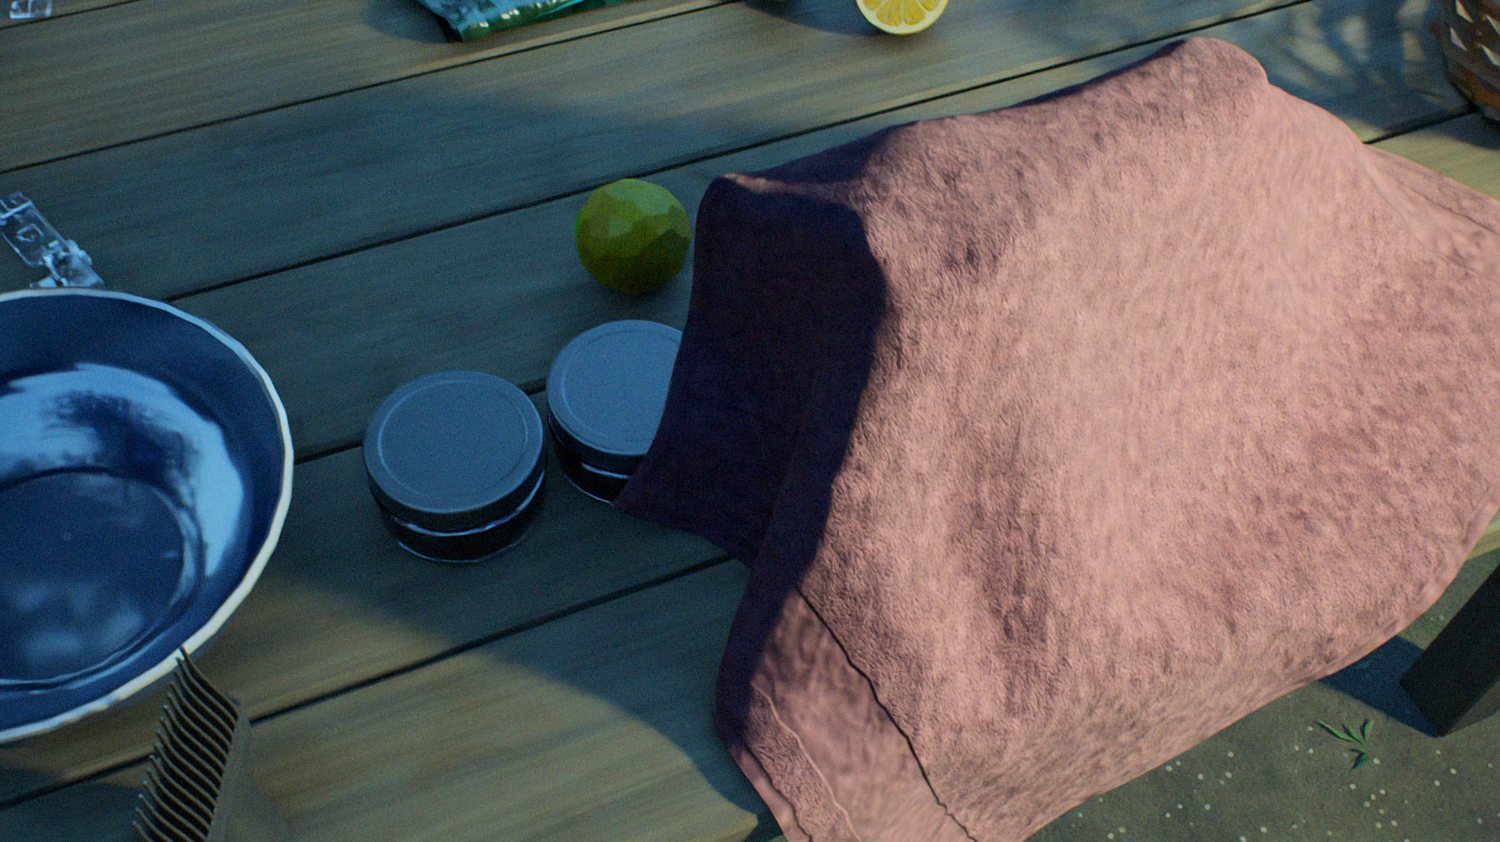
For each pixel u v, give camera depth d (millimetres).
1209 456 766
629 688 689
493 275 838
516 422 714
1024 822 794
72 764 655
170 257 835
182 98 913
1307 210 831
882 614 658
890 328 635
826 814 664
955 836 767
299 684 683
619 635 705
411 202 869
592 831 647
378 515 739
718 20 981
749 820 654
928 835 743
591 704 683
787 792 656
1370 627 745
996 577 682
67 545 716
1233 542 745
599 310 826
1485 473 781
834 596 655
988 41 981
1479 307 852
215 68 931
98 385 749
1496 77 898
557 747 670
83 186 865
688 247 812
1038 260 651
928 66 963
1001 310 647
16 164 876
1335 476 775
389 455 699
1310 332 818
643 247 782
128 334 736
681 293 836
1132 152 691
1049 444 677
